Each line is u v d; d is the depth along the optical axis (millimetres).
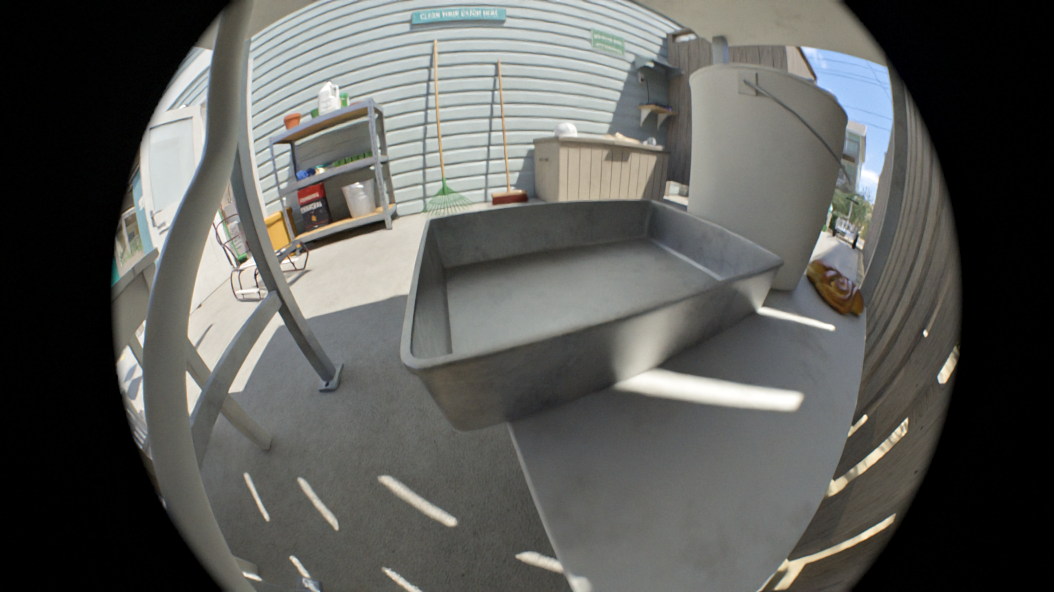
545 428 135
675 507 87
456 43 1241
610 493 100
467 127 1703
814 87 85
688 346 173
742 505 75
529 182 2153
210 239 914
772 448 96
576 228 351
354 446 356
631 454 117
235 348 185
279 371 476
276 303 315
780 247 227
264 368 471
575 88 1761
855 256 1705
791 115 132
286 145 1104
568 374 126
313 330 646
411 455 363
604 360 132
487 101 1628
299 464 284
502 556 232
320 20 570
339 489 274
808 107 108
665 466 108
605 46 1549
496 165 1969
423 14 962
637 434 128
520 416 136
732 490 85
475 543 247
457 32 1179
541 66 1576
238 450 230
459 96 1531
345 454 336
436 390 100
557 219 335
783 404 120
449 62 1328
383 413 431
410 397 473
